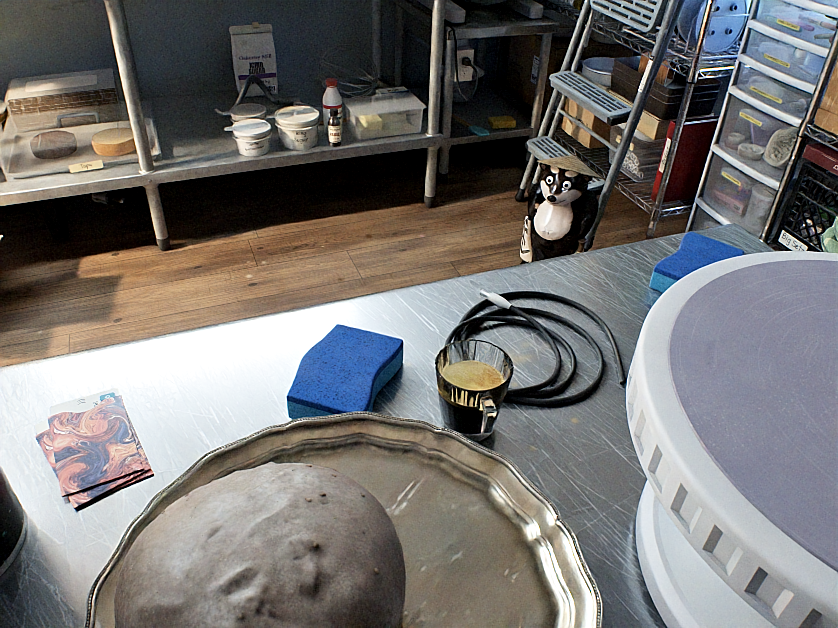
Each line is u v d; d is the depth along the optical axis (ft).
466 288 2.330
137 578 1.131
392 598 1.177
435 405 1.885
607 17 8.024
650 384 1.206
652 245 2.598
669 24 6.532
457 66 8.168
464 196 9.054
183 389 1.898
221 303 7.029
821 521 0.977
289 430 1.675
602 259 2.506
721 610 1.321
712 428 1.118
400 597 1.213
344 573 1.143
